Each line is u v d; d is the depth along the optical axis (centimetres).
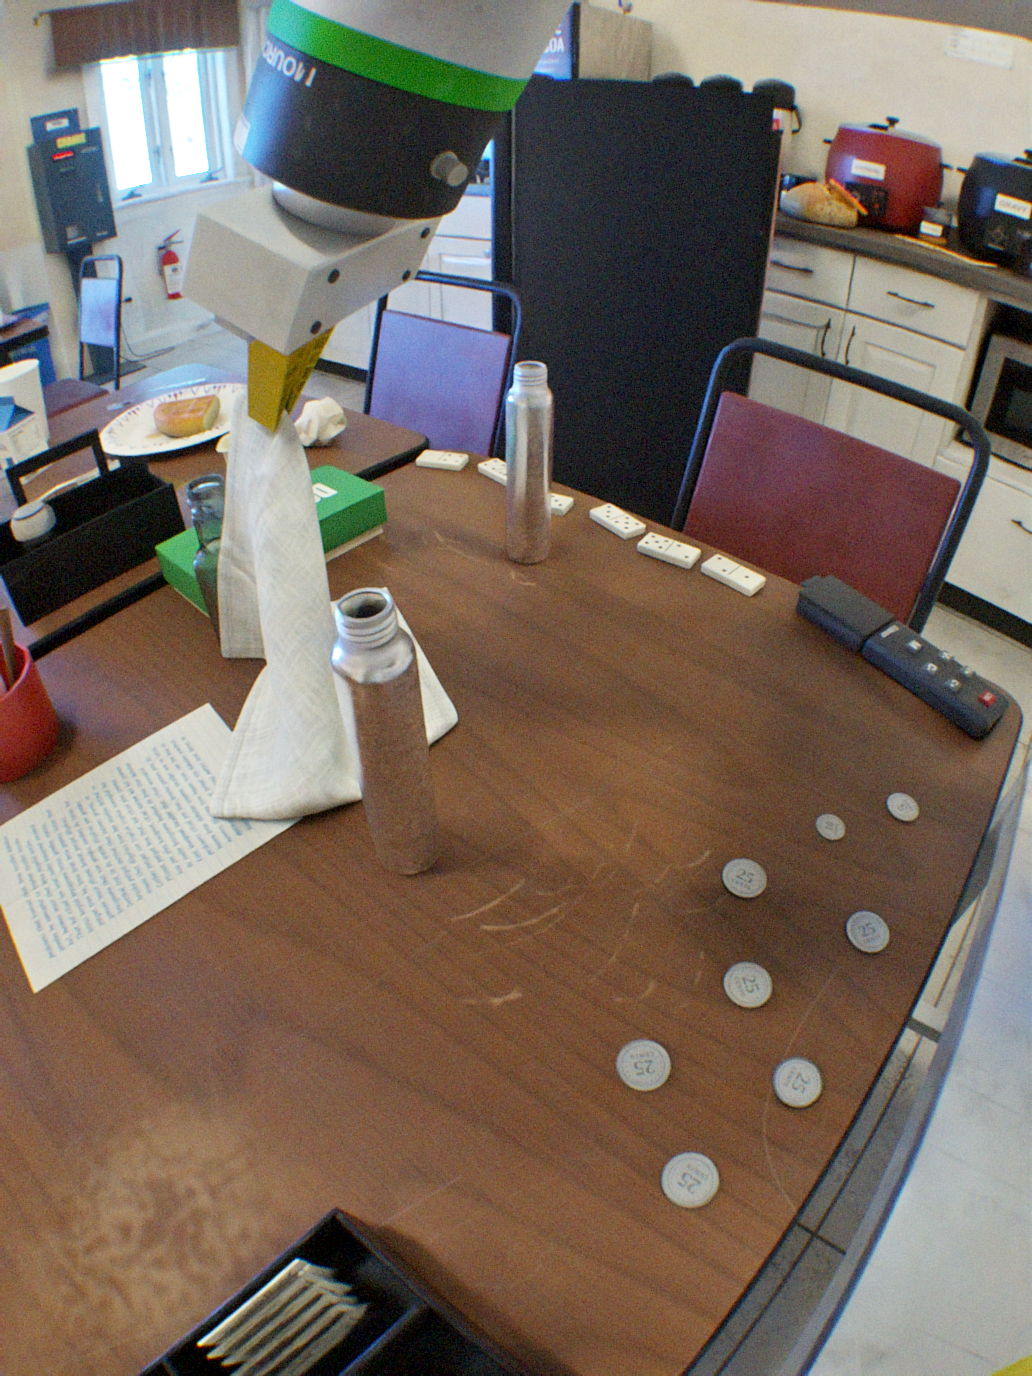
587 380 134.3
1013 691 157.7
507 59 18.8
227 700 45.6
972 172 134.0
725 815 39.3
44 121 242.2
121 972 31.2
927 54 138.9
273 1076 28.2
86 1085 26.7
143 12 236.0
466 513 63.4
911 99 151.2
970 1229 31.9
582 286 121.6
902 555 72.8
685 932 34.0
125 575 56.9
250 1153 25.5
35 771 40.5
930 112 150.2
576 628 51.3
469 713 45.0
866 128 141.2
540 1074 28.8
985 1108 37.7
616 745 43.1
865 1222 36.5
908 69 145.6
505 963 32.8
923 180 143.5
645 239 112.8
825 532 78.1
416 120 19.8
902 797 39.8
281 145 20.2
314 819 38.8
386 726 28.7
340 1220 19.7
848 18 145.5
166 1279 20.9
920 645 47.3
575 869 36.7
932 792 40.2
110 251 318.0
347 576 56.1
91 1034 28.6
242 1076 28.0
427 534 60.7
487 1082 28.5
